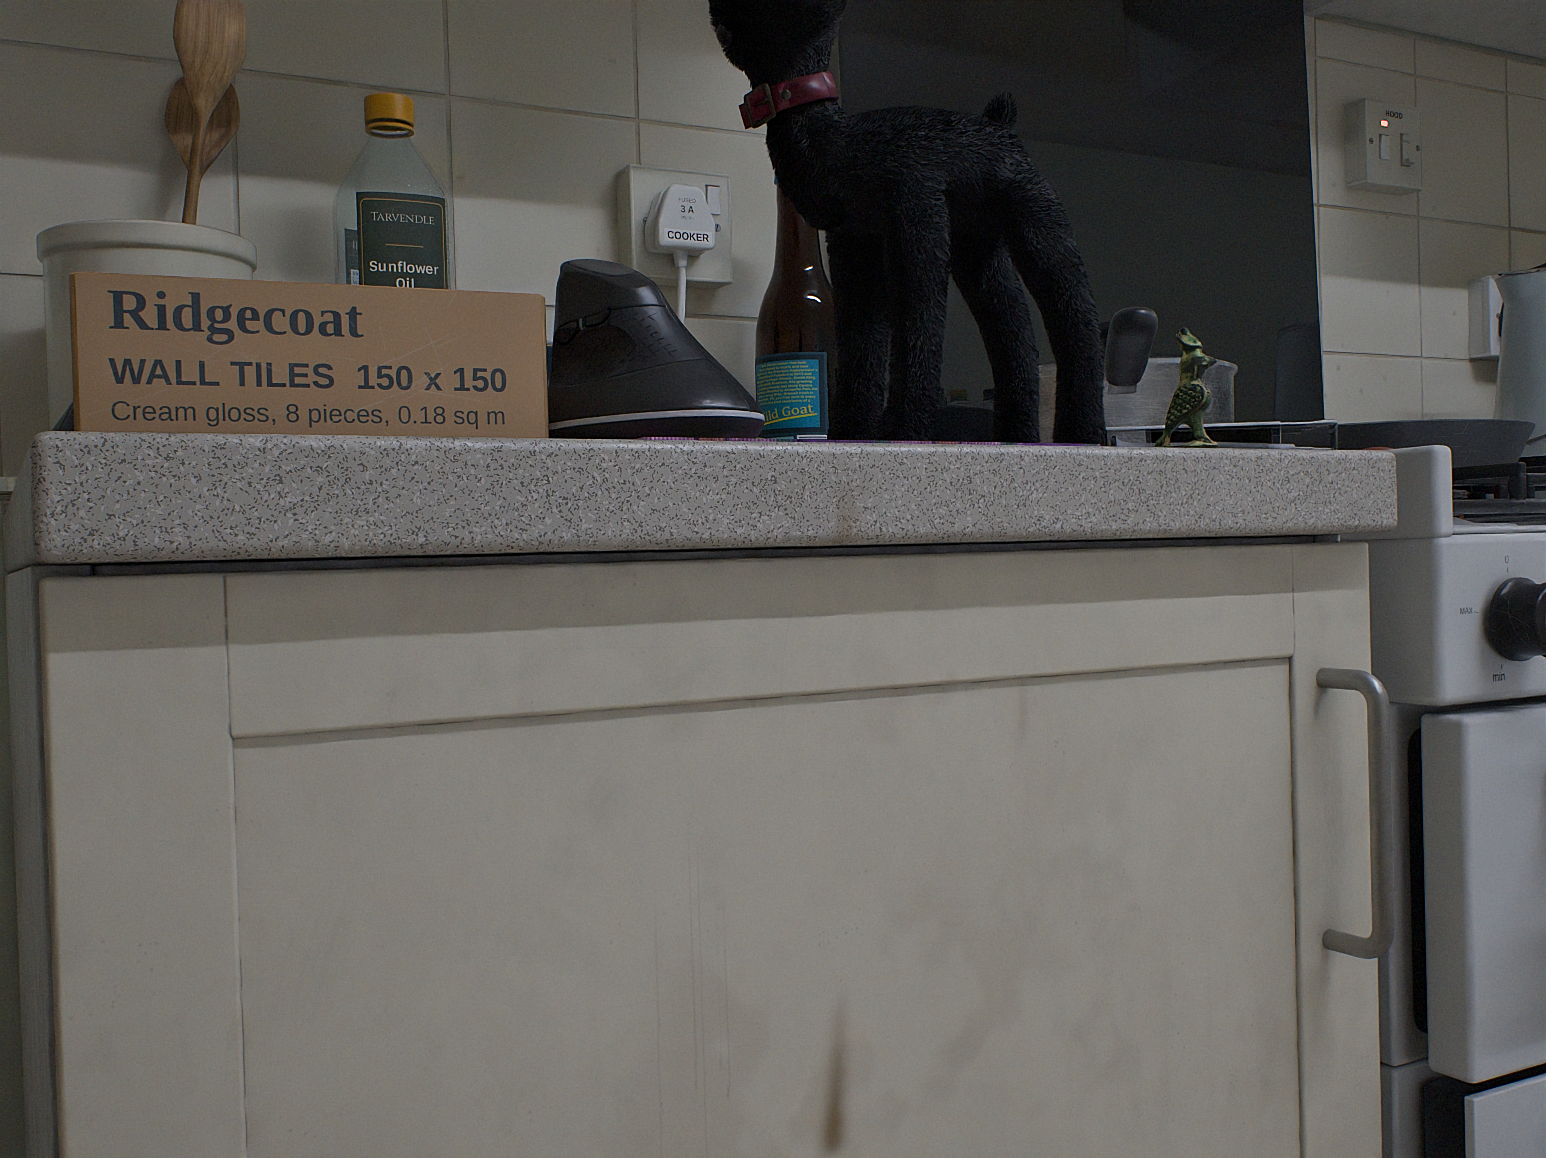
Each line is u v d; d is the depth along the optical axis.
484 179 1.116
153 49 1.007
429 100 1.097
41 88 0.975
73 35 0.984
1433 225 1.618
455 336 0.558
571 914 0.545
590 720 0.548
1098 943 0.662
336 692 0.502
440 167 1.100
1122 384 1.040
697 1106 0.569
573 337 0.622
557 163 1.144
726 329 1.212
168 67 1.012
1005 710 0.638
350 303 0.542
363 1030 0.509
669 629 0.560
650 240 1.139
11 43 0.968
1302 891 0.718
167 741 0.477
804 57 0.656
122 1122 0.470
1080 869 0.657
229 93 1.005
